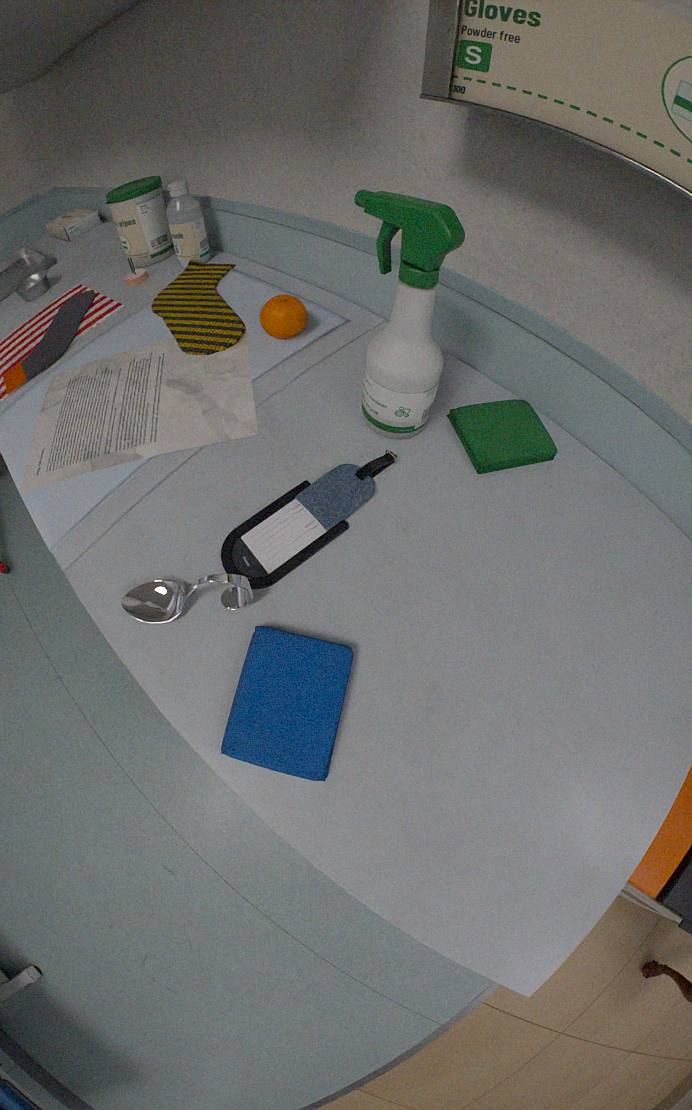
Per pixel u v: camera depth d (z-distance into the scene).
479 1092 0.410
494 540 0.349
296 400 0.418
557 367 0.363
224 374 0.435
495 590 0.329
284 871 0.903
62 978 0.614
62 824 0.907
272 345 0.458
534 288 0.315
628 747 0.265
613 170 0.171
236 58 0.241
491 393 0.429
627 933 0.702
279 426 0.402
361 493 0.361
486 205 0.277
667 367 0.264
